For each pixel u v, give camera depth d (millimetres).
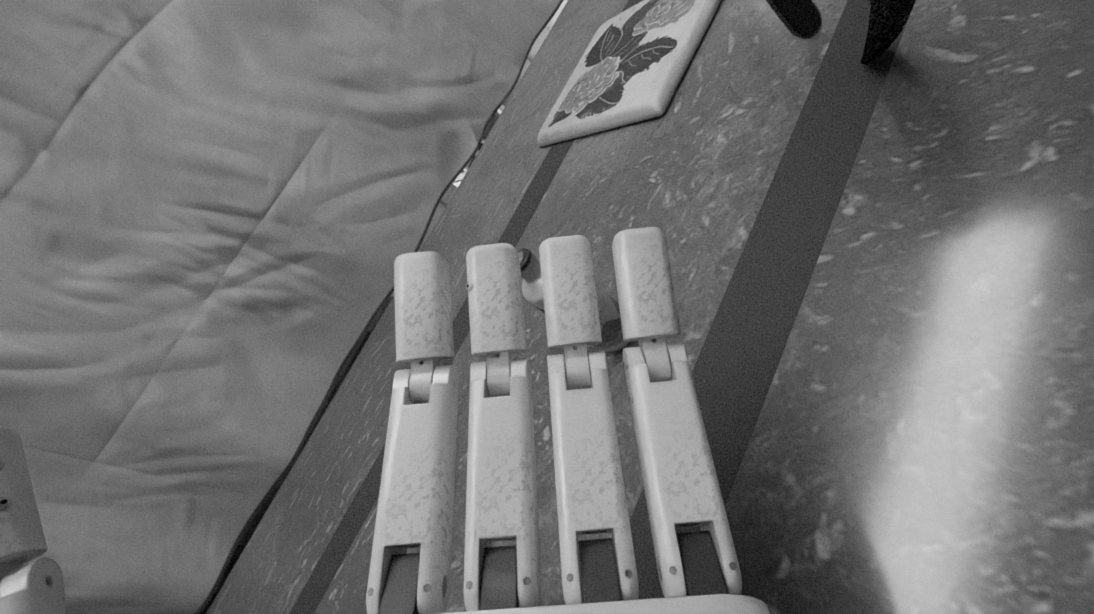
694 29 320
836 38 235
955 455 126
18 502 89
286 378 475
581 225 316
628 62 362
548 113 462
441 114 534
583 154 366
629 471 194
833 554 134
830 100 217
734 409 175
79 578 390
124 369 394
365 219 493
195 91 398
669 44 330
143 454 411
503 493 95
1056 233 134
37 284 361
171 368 415
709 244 226
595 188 327
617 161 324
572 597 86
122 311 394
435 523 94
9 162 348
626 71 357
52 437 376
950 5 198
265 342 465
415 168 545
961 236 151
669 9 356
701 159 262
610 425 101
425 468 100
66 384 371
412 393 112
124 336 394
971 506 119
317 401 493
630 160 313
